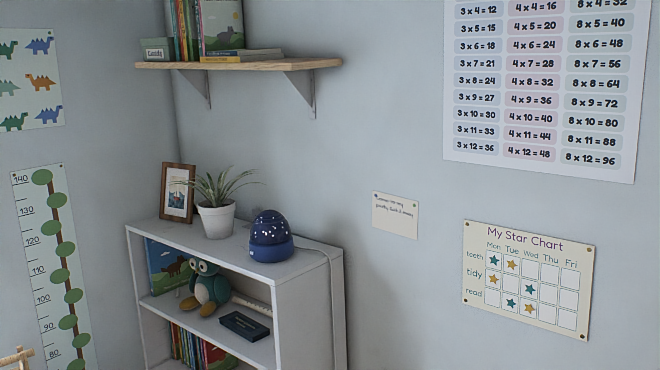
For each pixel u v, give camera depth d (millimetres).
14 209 1718
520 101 1195
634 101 1049
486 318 1373
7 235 1714
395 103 1415
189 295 2012
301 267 1512
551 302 1245
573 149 1143
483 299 1362
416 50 1340
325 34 1519
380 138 1471
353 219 1599
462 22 1244
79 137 1836
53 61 1741
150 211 2068
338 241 1660
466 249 1363
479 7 1210
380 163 1489
